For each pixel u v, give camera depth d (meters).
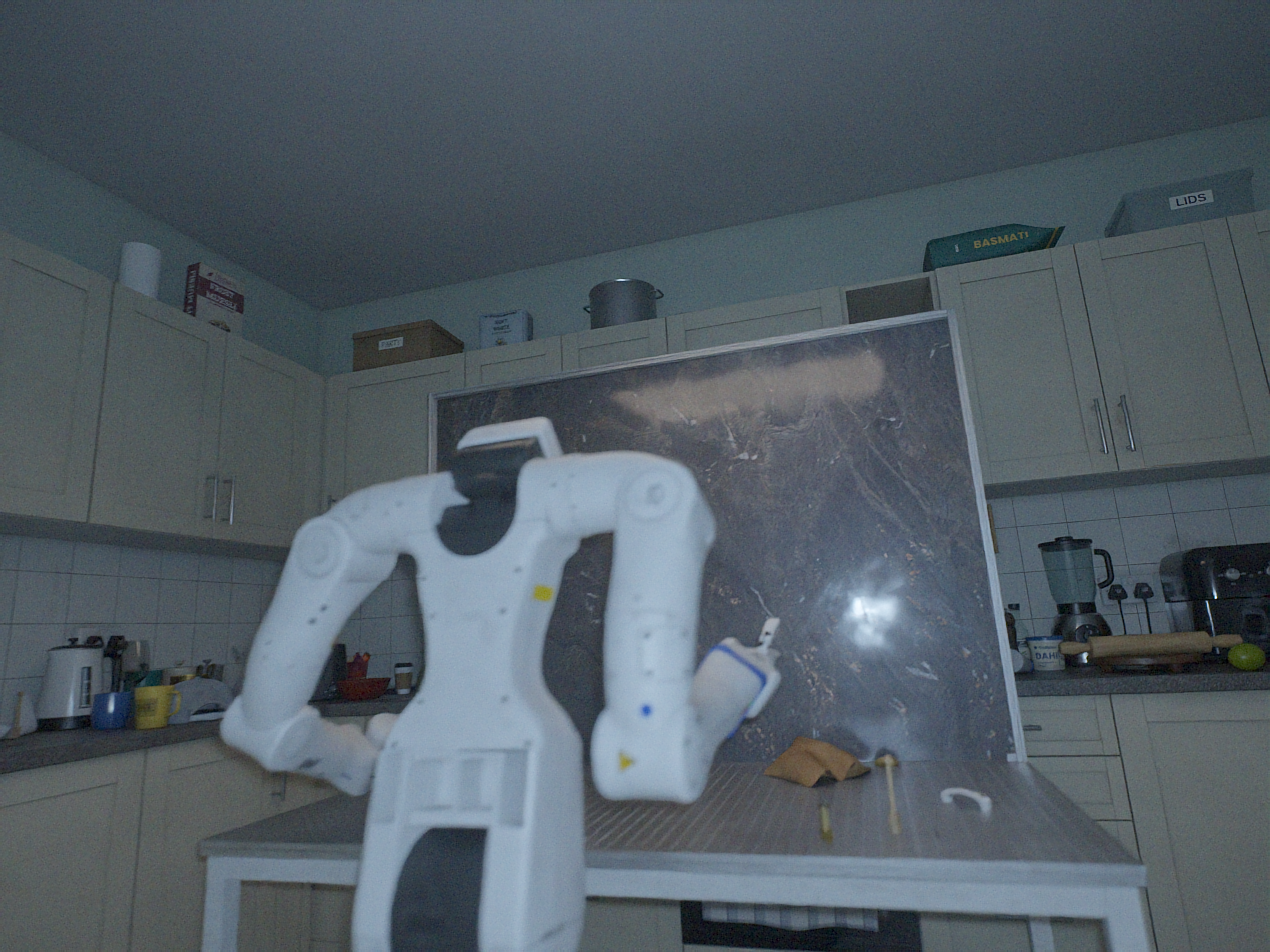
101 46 1.916
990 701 1.633
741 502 1.882
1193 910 1.645
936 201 2.727
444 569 0.879
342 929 2.214
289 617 0.939
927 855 0.994
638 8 1.894
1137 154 2.554
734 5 1.901
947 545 1.721
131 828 1.732
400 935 0.734
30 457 1.874
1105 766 1.739
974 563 1.697
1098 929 1.688
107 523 2.040
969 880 0.959
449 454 2.160
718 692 0.864
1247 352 2.060
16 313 1.881
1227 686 1.680
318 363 3.422
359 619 3.087
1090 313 2.198
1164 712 1.726
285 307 3.257
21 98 2.076
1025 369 2.226
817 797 1.361
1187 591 2.019
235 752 2.032
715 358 1.978
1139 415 2.113
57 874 1.573
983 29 2.026
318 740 1.053
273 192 2.563
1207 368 2.086
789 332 2.464
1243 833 1.645
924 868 0.976
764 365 1.935
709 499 1.907
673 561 0.756
